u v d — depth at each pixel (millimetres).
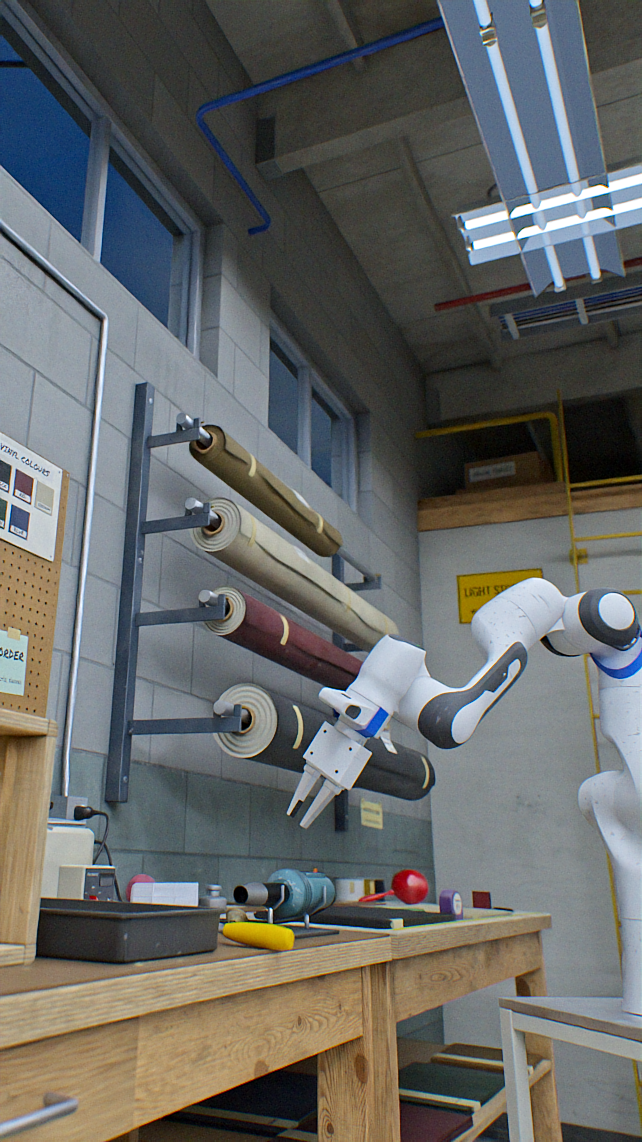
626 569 4604
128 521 2437
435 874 4550
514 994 4256
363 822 3758
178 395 2799
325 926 1839
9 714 1042
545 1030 1622
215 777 2707
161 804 2429
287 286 3763
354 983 1642
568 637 1828
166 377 2746
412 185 4064
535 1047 3024
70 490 2238
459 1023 4316
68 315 2326
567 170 2841
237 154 3456
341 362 4280
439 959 2104
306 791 1675
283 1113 2147
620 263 3246
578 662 4565
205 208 3209
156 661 2494
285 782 3139
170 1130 2012
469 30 2414
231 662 2892
